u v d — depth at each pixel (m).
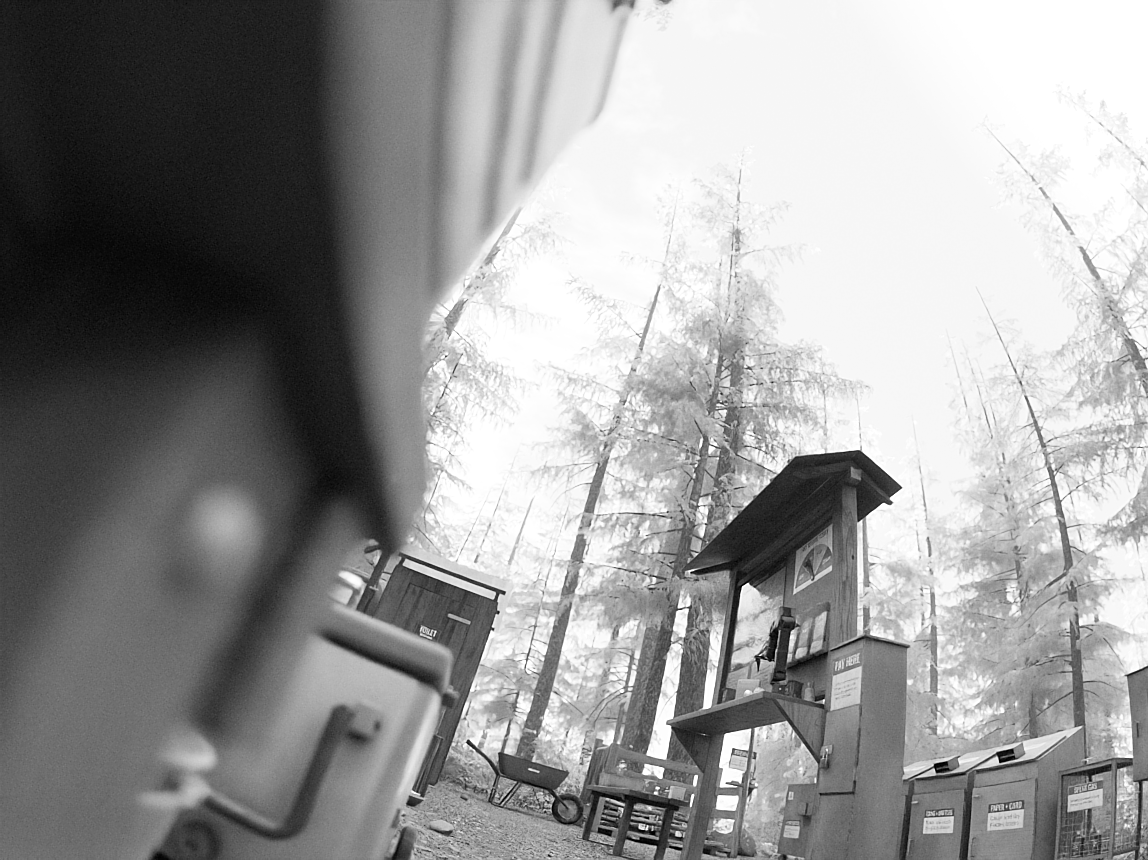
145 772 0.085
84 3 0.051
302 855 0.451
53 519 0.064
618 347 23.637
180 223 0.089
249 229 0.087
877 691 1.741
